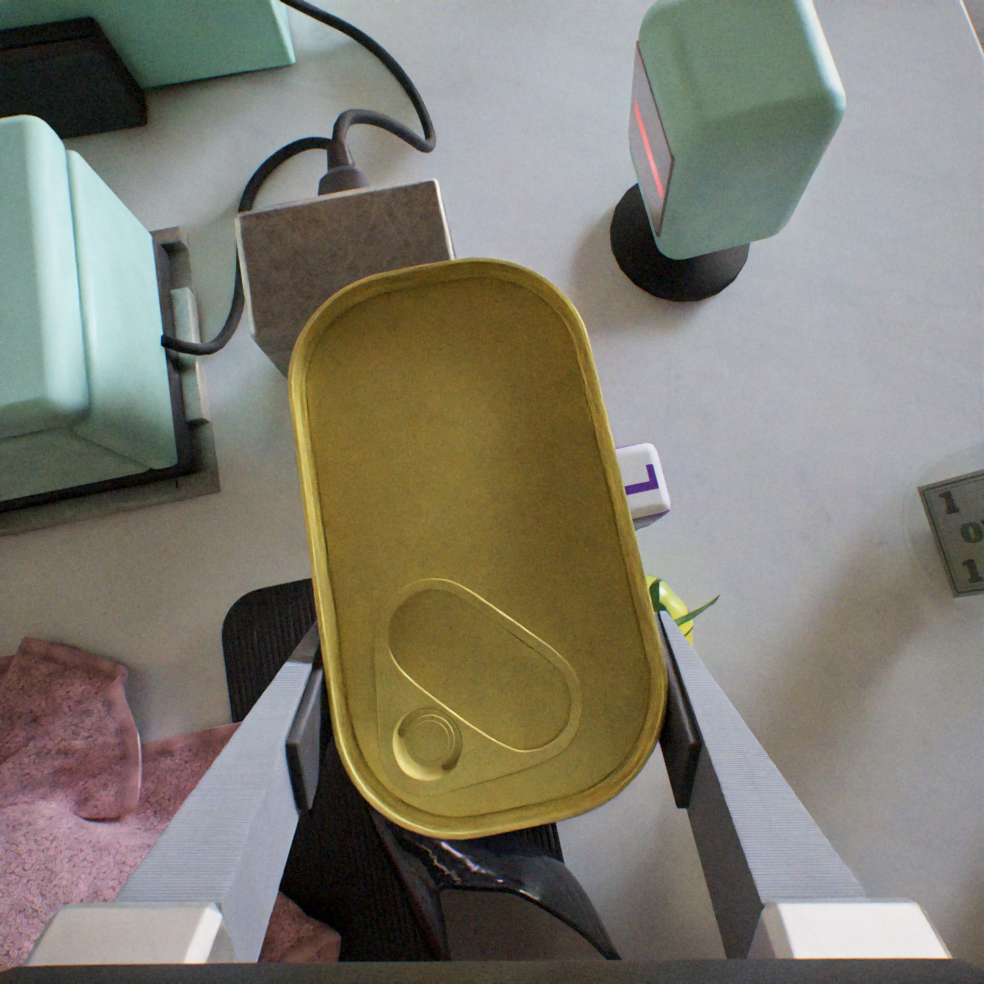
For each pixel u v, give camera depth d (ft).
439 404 0.416
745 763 0.315
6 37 1.229
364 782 0.365
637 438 1.310
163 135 1.425
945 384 1.345
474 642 0.385
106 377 0.998
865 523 1.285
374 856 1.140
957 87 1.487
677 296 1.351
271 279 0.902
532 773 0.369
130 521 1.260
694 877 1.155
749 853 0.273
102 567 1.242
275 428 1.301
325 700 0.380
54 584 1.234
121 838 1.055
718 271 1.355
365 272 0.906
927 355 1.357
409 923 1.121
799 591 1.257
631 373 1.337
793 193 1.057
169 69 1.387
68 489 1.197
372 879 1.133
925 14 1.524
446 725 0.375
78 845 1.003
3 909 0.930
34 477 1.093
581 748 0.372
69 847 0.996
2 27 1.234
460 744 0.373
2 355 0.887
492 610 0.383
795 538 1.277
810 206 1.420
